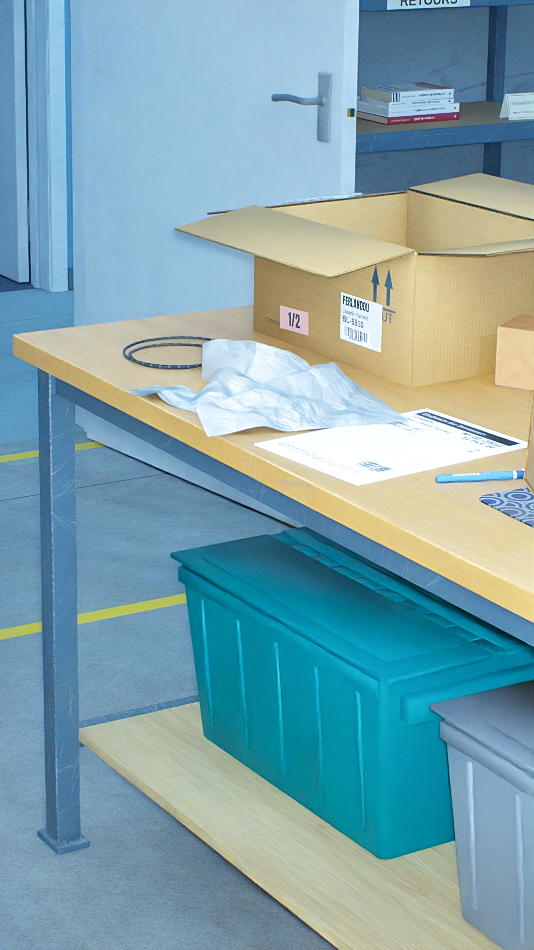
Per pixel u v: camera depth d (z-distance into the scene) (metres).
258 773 3.380
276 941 3.302
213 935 3.317
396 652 3.058
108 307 5.626
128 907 3.397
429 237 3.480
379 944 2.893
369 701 3.038
